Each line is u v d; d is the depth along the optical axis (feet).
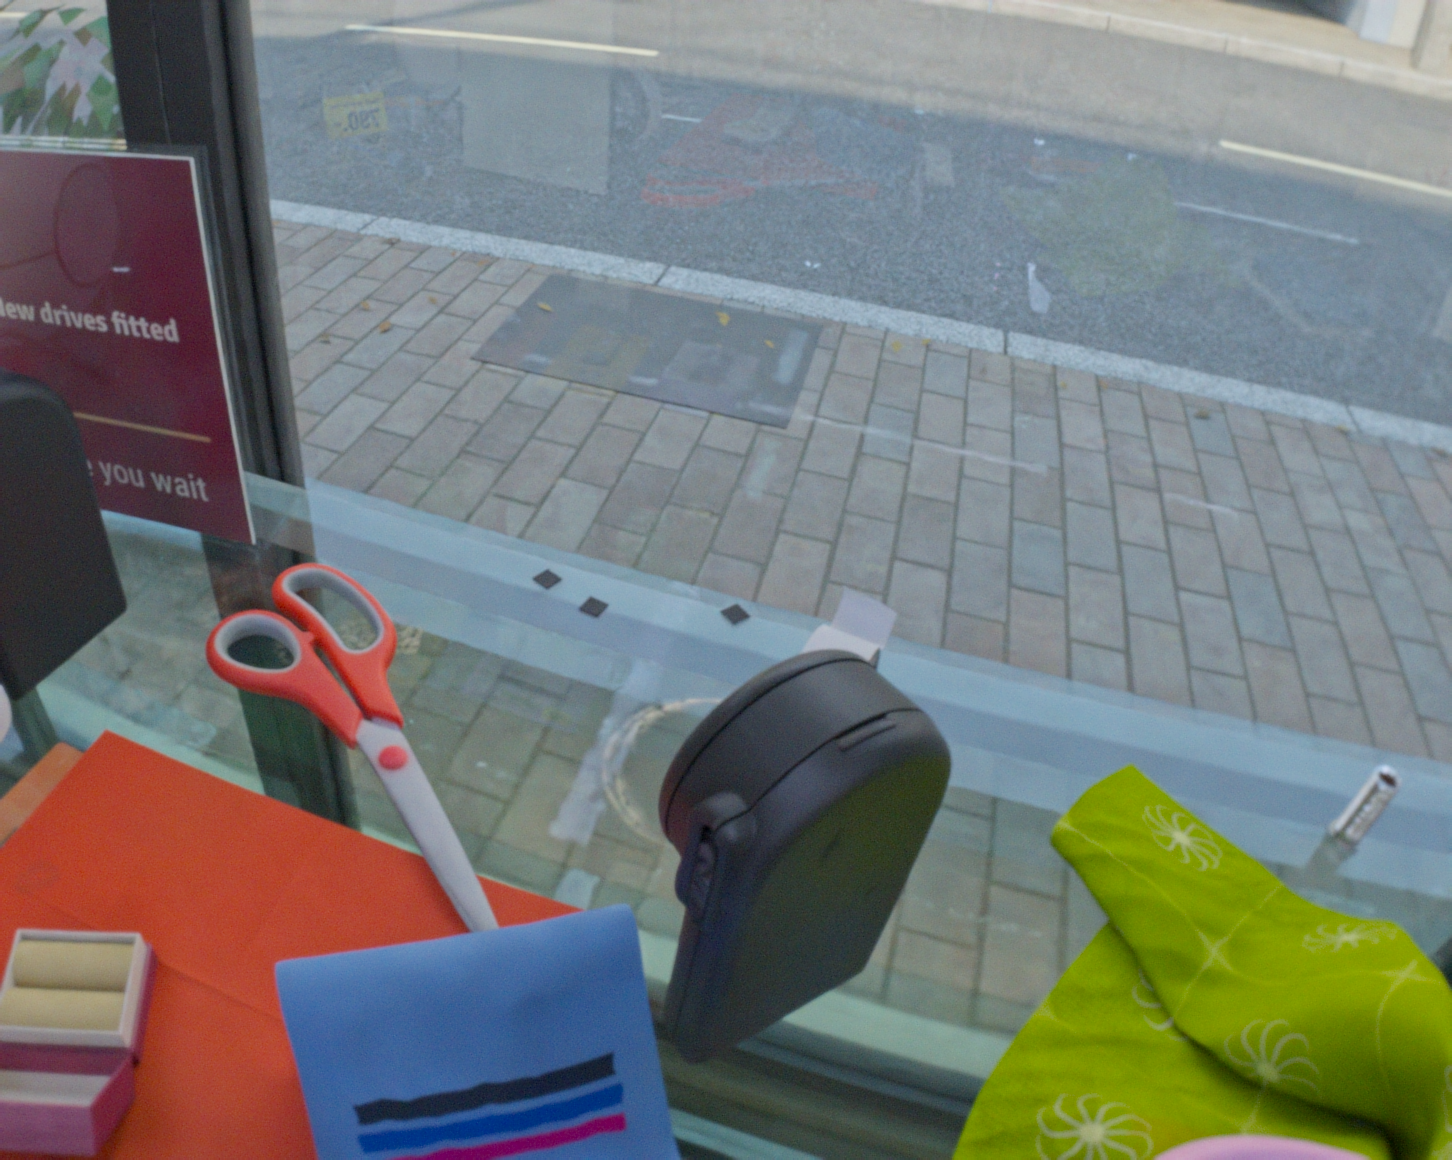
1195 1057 0.836
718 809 0.726
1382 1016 0.678
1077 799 1.102
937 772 0.767
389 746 1.215
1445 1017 0.634
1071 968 0.950
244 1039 0.916
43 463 1.244
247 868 1.094
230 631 1.392
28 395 1.199
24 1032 0.851
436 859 1.091
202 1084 0.871
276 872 1.091
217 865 1.096
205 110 2.165
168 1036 0.912
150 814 1.152
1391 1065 0.654
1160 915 0.943
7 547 1.218
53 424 1.245
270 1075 0.884
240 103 2.207
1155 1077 0.819
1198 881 0.986
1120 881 0.992
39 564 1.273
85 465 1.312
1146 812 1.086
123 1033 0.862
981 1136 0.802
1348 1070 0.690
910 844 0.824
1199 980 0.893
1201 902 0.957
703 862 0.748
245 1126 0.837
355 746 1.241
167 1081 0.871
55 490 1.272
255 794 1.186
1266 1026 0.780
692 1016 0.854
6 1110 0.734
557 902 1.064
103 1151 0.803
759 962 0.804
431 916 1.048
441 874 1.077
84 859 1.090
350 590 1.459
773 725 0.753
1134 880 0.985
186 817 1.151
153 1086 0.865
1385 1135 0.725
